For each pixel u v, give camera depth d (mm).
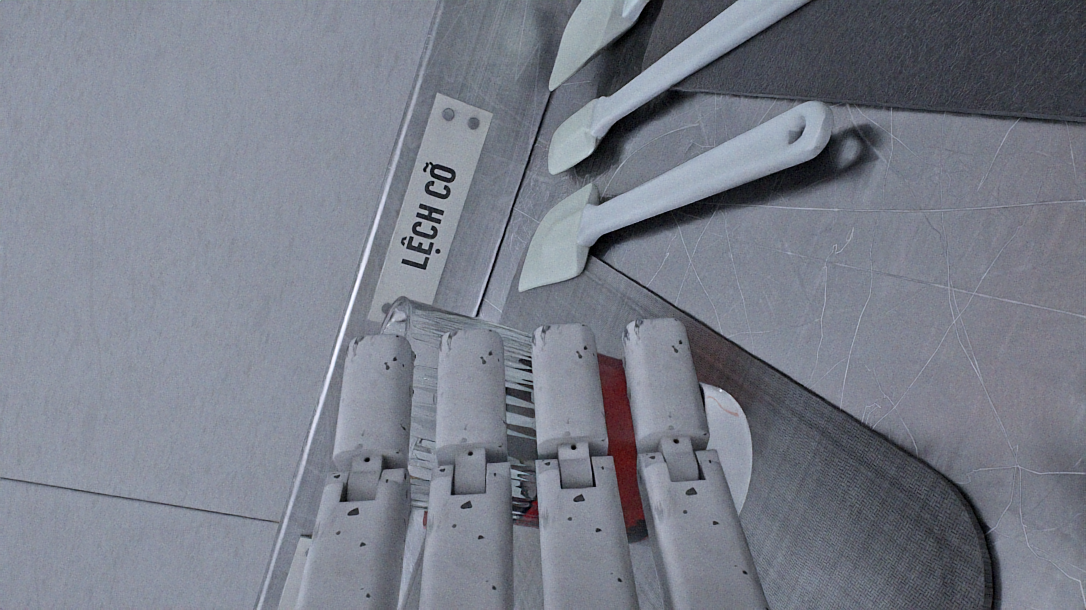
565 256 393
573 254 383
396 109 601
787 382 224
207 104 565
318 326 628
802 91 252
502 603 121
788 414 220
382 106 598
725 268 274
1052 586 144
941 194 193
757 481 225
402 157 514
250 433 636
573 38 471
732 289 267
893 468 181
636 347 162
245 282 604
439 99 507
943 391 177
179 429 620
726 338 262
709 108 316
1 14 518
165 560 644
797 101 260
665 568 127
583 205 385
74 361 586
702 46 309
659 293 314
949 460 171
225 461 636
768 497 219
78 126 547
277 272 609
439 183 521
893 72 215
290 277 612
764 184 265
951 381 176
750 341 250
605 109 393
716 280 278
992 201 178
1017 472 156
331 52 578
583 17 460
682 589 121
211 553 653
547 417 152
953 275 183
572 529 132
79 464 606
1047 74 169
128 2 536
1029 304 163
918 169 202
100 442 606
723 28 298
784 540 208
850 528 188
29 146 542
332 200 606
